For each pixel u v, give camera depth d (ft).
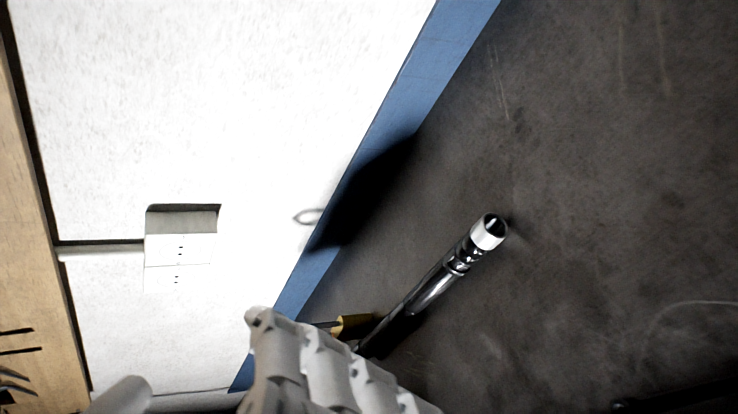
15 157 1.460
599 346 1.224
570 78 1.304
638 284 1.129
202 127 1.736
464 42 1.659
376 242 2.340
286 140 1.899
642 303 1.121
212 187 2.038
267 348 0.504
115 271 2.422
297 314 3.444
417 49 1.636
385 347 2.259
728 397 0.958
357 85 1.740
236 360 4.067
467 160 1.705
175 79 1.534
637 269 1.132
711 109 0.985
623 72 1.163
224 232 2.354
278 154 1.959
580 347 1.276
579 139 1.278
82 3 1.264
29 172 1.528
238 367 4.245
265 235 2.468
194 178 1.962
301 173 2.101
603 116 1.212
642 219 1.120
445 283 1.712
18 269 1.957
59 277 2.139
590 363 1.248
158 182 1.931
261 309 0.602
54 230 2.033
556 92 1.347
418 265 1.998
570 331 1.305
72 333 2.595
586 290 1.259
